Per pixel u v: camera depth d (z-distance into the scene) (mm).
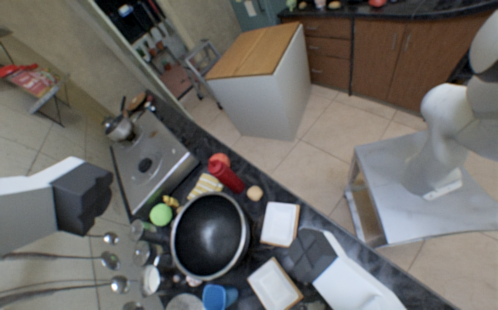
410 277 334
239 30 3149
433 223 488
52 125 807
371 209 1133
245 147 1878
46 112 846
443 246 844
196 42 2757
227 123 2202
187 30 2565
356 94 1657
